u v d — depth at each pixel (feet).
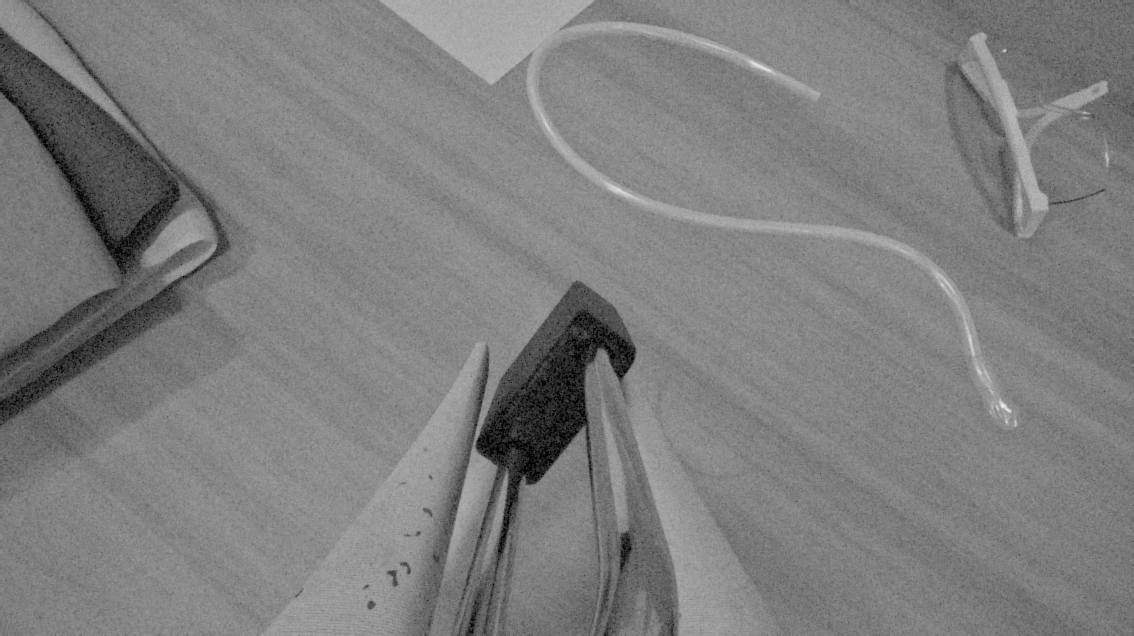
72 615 0.675
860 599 0.797
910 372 0.940
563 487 0.801
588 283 0.924
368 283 0.876
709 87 1.116
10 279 0.673
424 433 0.321
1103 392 0.974
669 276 0.948
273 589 0.711
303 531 0.739
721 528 0.808
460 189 0.959
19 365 0.689
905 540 0.836
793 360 0.920
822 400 0.901
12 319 0.658
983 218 1.083
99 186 0.781
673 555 0.261
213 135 0.936
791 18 1.220
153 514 0.724
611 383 0.262
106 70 0.956
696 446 0.847
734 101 1.111
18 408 0.749
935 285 1.011
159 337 0.806
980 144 1.154
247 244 0.874
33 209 0.717
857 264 1.006
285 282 0.859
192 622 0.687
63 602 0.678
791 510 0.830
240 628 0.691
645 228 0.977
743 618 0.234
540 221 0.956
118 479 0.734
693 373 0.890
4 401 0.750
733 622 0.232
